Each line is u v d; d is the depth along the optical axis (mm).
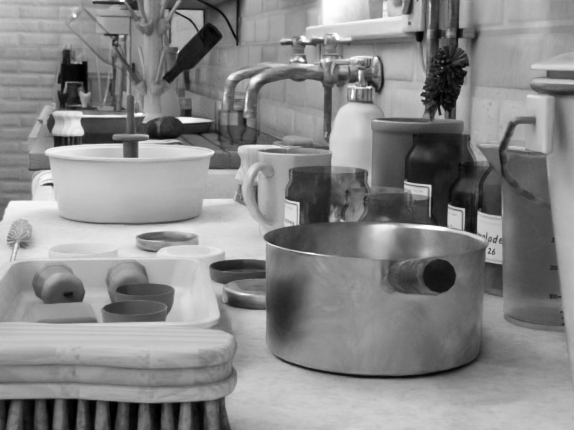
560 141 606
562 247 627
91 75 5696
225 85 2007
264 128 2912
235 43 3424
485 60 1338
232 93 2008
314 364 682
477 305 706
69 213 1288
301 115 2426
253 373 680
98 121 2362
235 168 2267
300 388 651
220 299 885
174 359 532
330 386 656
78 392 537
